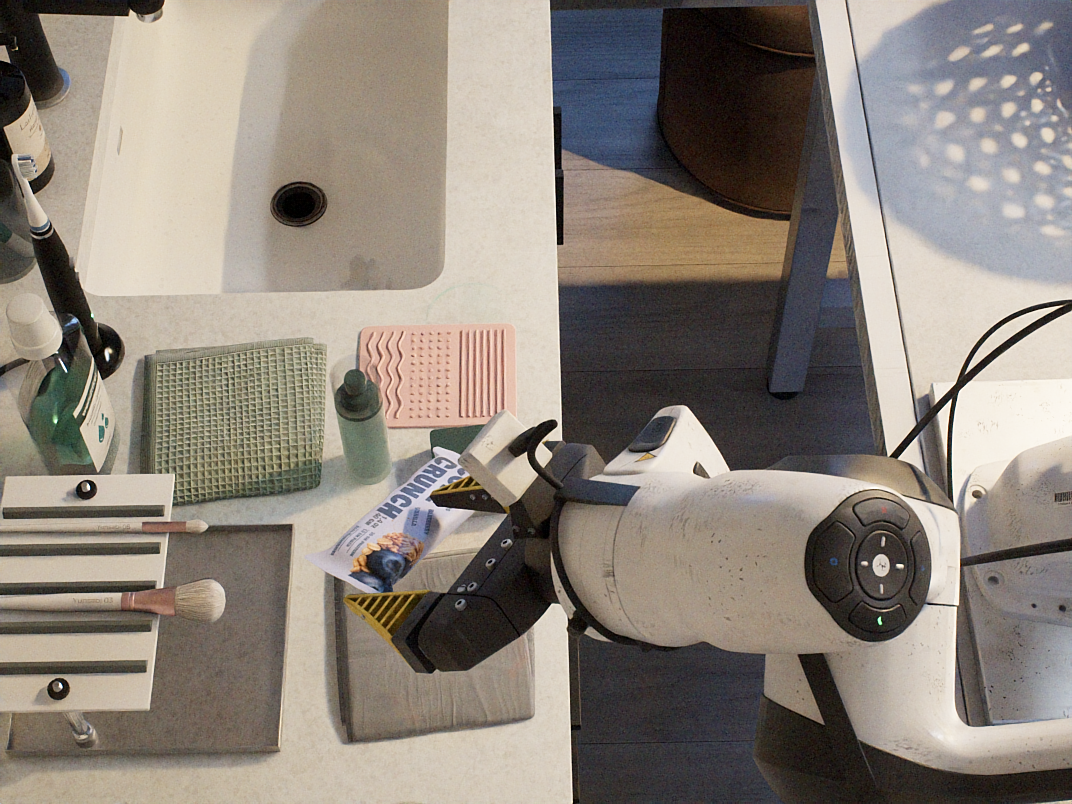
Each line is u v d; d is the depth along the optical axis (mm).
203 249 1837
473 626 948
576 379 2632
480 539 1446
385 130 1921
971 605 1442
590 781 2292
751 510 827
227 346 1544
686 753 2311
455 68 1730
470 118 1695
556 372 1534
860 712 875
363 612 1024
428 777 1336
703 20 2540
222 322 1569
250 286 1812
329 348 1552
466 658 954
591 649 2394
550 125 1688
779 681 904
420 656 971
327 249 1839
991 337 1605
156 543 1340
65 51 1752
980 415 1540
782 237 2770
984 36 1807
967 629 1448
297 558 1439
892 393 1577
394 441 1499
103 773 1342
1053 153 1721
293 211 1907
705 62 2593
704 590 838
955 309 1622
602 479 925
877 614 810
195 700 1370
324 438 1501
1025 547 959
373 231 1848
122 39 1807
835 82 1781
